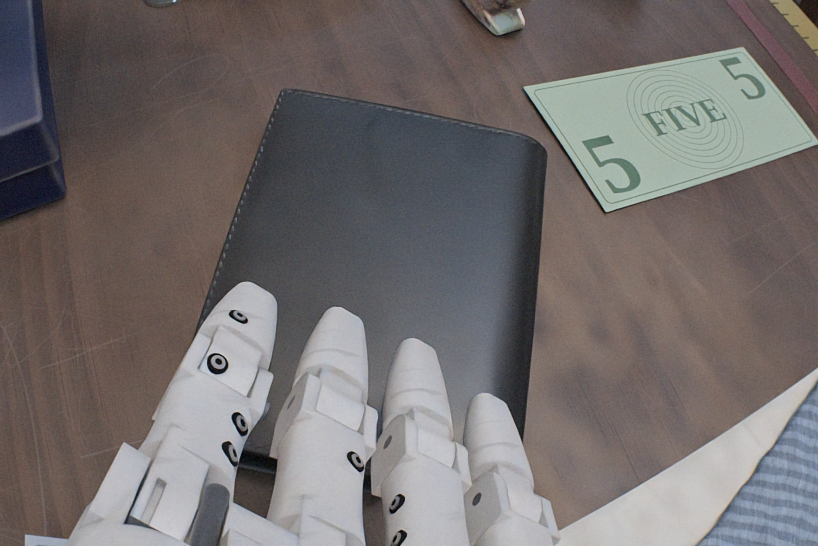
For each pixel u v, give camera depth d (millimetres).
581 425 218
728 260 257
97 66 273
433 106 277
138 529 62
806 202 278
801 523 201
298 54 285
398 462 120
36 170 221
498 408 159
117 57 276
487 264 218
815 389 226
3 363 206
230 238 214
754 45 330
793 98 313
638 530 202
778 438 221
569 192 263
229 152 256
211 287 205
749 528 199
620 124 283
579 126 279
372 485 124
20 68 211
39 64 219
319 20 297
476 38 301
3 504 184
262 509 195
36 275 223
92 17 288
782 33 341
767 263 258
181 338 218
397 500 110
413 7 307
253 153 257
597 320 237
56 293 221
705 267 254
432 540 100
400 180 230
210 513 74
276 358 196
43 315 216
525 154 243
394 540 102
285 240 215
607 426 219
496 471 136
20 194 226
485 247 221
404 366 152
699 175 275
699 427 221
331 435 109
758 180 280
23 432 196
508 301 213
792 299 251
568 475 209
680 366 232
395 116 244
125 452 74
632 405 223
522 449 147
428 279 213
